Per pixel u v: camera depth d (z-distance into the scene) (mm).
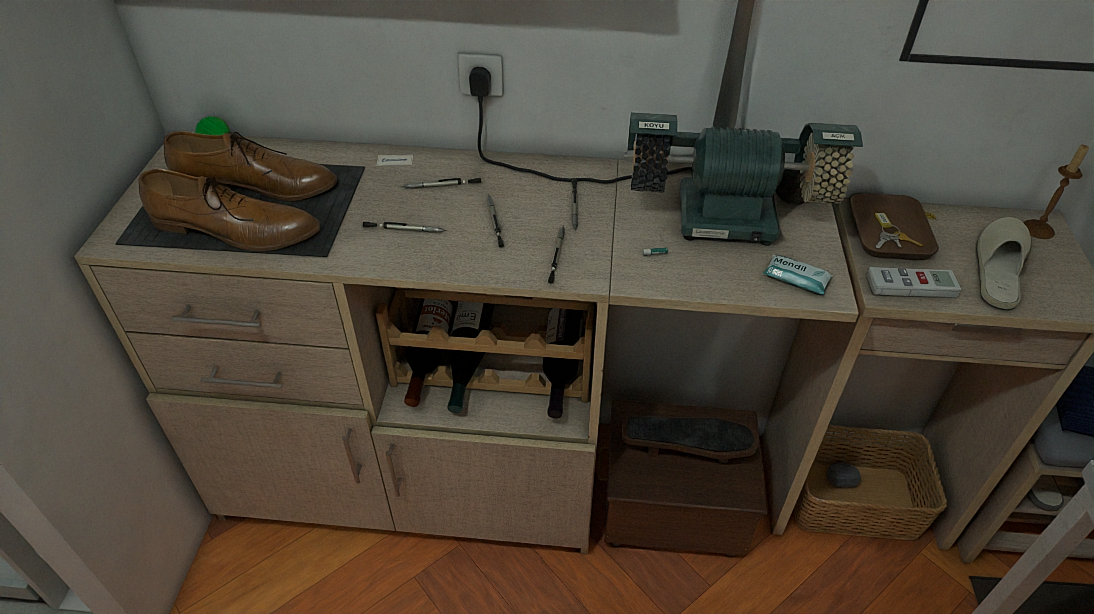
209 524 1994
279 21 1467
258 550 1946
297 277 1365
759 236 1392
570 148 1600
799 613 1845
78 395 1453
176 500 1827
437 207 1488
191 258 1380
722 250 1407
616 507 1802
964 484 1851
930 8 1337
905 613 1847
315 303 1407
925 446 2083
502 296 1689
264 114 1613
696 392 2094
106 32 1456
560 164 1589
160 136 1654
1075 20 1328
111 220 1452
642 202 1504
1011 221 1504
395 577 1899
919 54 1394
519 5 1402
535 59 1471
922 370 1953
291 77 1547
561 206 1493
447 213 1475
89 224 1448
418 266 1371
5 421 1277
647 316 1914
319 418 1617
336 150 1618
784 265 1345
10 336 1274
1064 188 1556
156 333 1516
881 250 1497
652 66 1459
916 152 1531
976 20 1344
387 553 1943
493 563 1927
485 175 1561
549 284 1341
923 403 2038
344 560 1929
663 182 1355
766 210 1424
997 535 1924
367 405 1604
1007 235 1445
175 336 1511
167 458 1774
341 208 1477
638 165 1344
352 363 1517
